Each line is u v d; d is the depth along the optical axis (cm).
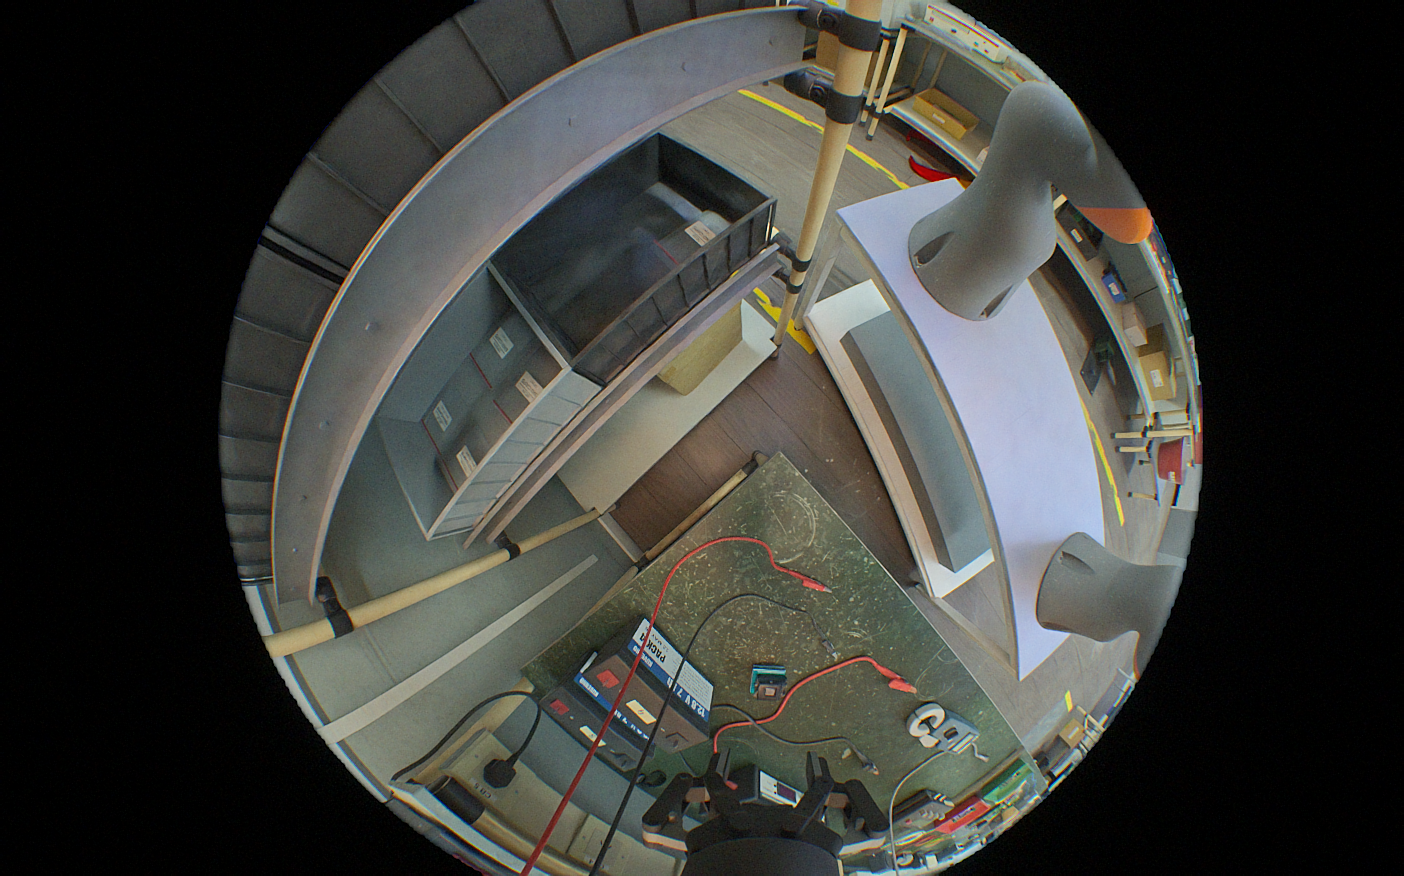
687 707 27.4
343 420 14.2
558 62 9.2
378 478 42.4
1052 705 79.1
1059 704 77.2
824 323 92.5
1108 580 24.4
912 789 29.0
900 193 45.7
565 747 35.5
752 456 108.2
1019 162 17.4
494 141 10.5
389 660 23.8
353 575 27.0
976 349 43.6
